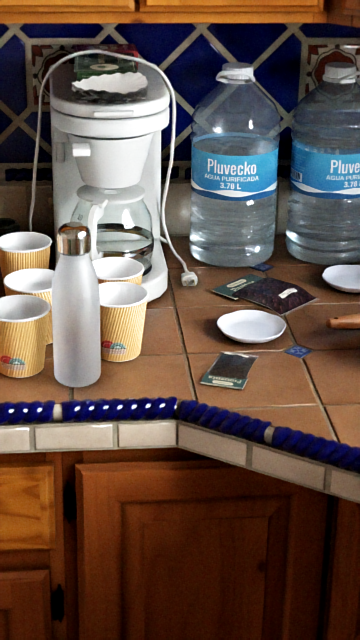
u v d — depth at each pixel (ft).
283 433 4.783
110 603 5.522
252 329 5.676
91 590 5.479
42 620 5.524
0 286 6.189
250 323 5.742
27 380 5.190
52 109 5.706
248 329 5.676
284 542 5.498
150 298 5.976
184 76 6.540
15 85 6.470
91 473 5.213
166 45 6.460
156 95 5.677
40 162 6.670
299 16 5.475
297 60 6.565
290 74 6.595
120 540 5.390
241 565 5.506
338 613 5.420
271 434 4.820
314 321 5.834
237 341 5.600
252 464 4.928
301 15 5.474
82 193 5.905
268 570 5.543
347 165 6.266
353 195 6.351
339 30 6.517
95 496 5.263
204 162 6.274
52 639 5.620
